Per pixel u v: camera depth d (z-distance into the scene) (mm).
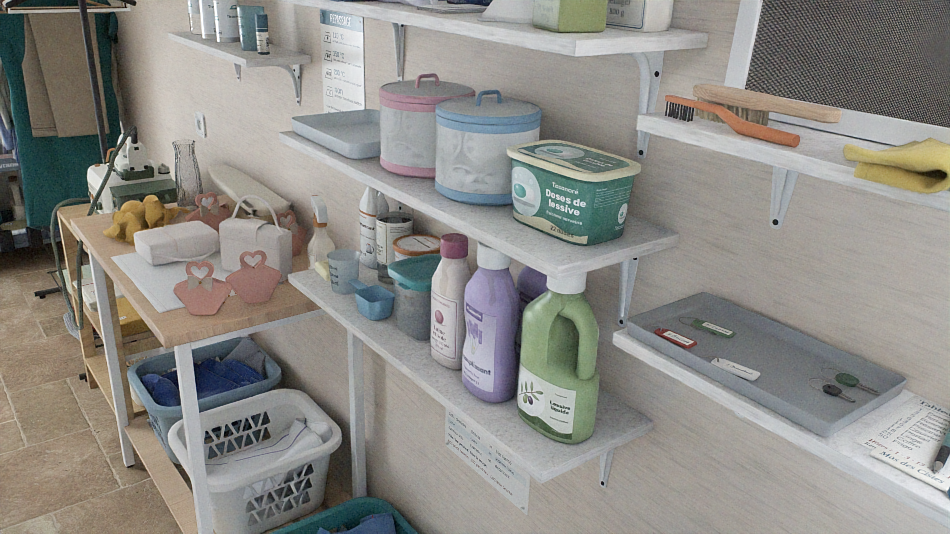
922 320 886
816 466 1038
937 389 889
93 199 2487
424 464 1937
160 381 2414
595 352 1144
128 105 3523
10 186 4241
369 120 1723
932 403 888
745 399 884
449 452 1824
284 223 2340
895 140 804
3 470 2611
